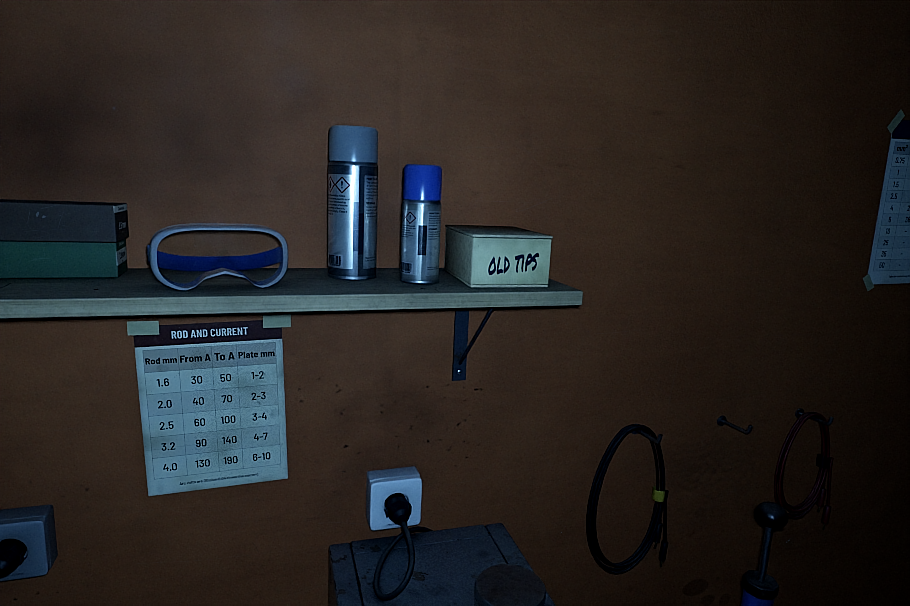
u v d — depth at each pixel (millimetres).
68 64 747
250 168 834
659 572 1221
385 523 957
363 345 935
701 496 1213
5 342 787
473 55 896
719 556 1263
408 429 987
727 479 1225
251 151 830
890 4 1108
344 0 827
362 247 791
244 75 809
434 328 965
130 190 795
